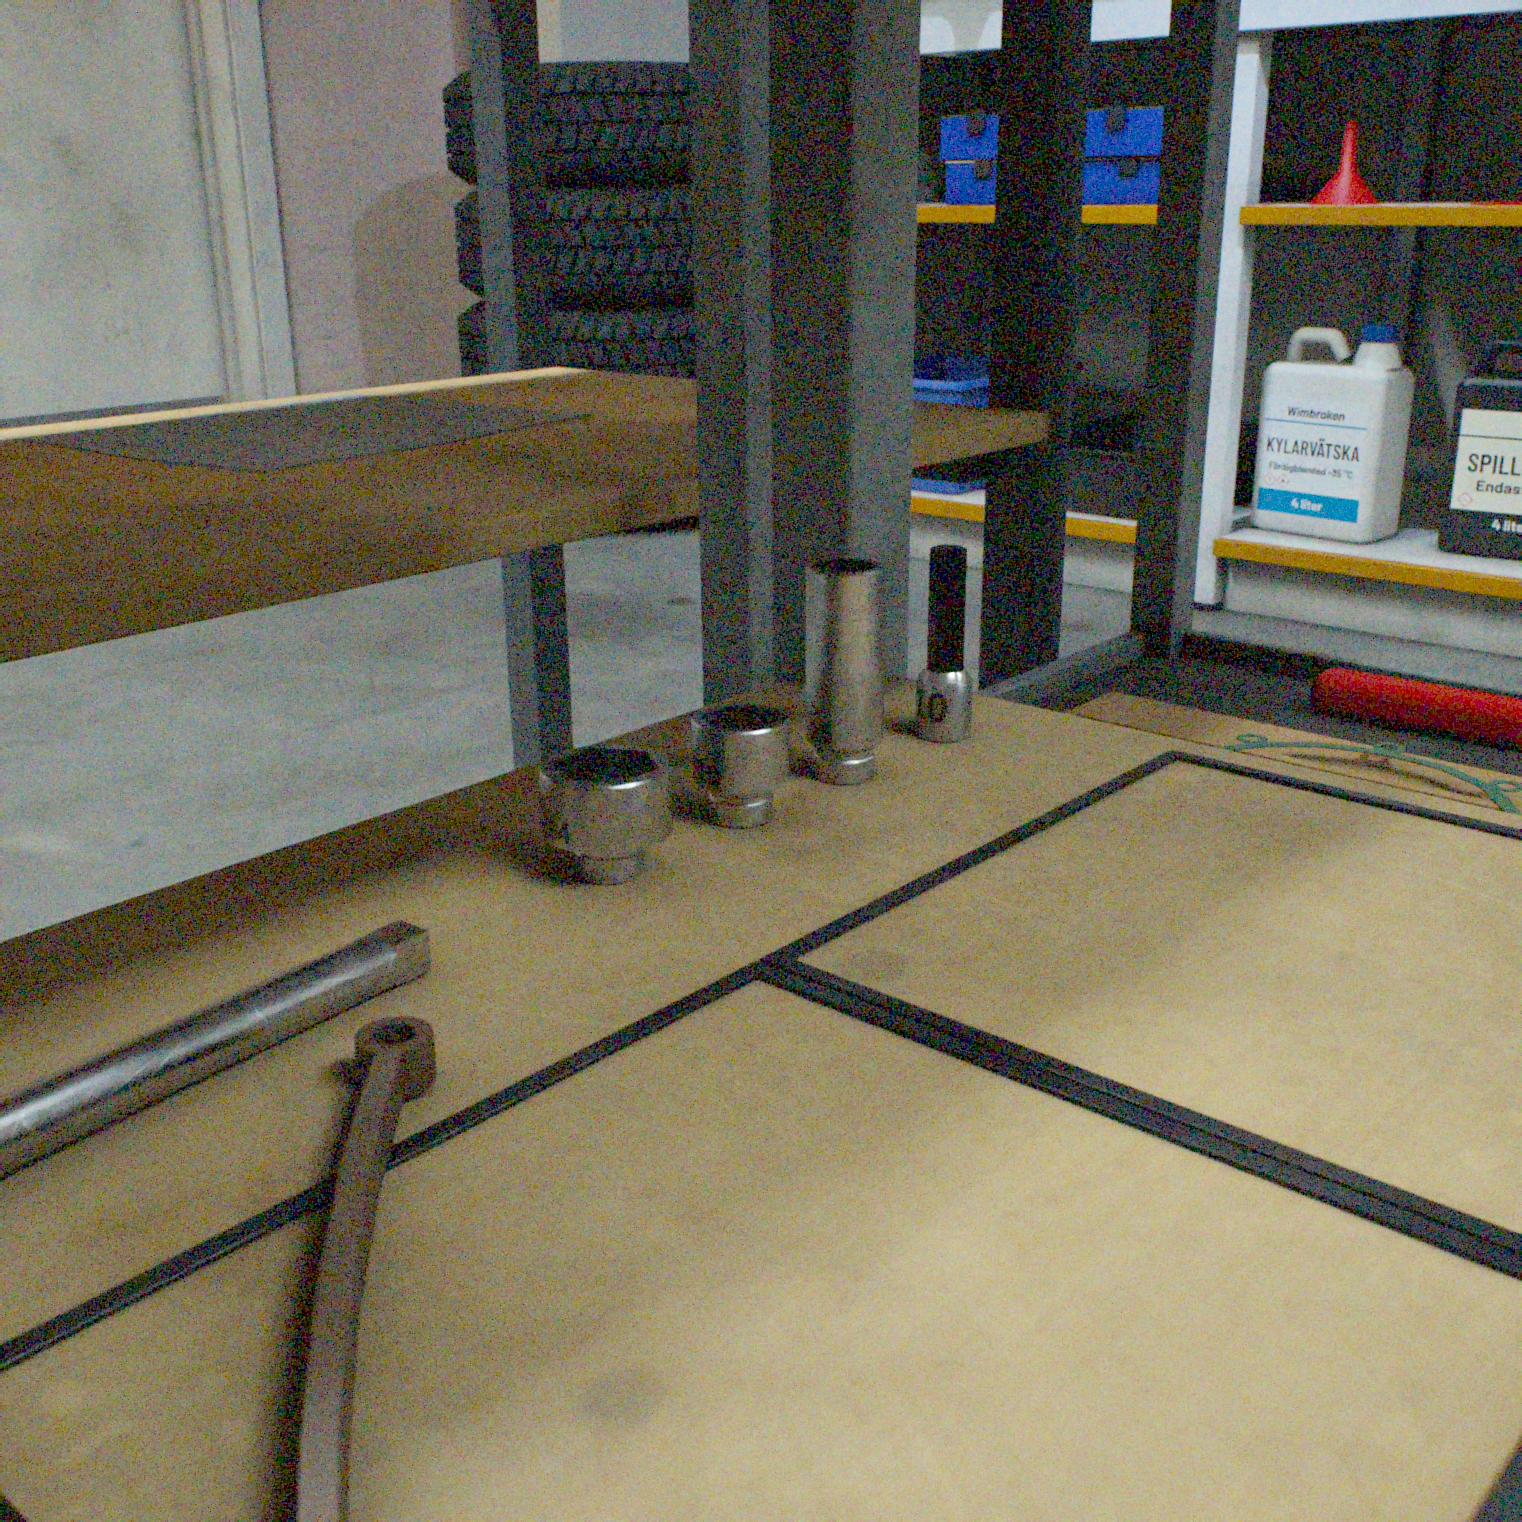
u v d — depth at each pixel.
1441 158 2.607
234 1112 0.311
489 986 0.359
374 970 0.348
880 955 0.371
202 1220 0.278
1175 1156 0.293
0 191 2.908
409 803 1.660
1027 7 0.973
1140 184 2.302
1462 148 2.583
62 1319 0.252
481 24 1.281
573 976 0.363
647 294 2.812
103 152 3.029
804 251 0.530
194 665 2.154
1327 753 0.855
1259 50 2.125
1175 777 0.481
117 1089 0.301
